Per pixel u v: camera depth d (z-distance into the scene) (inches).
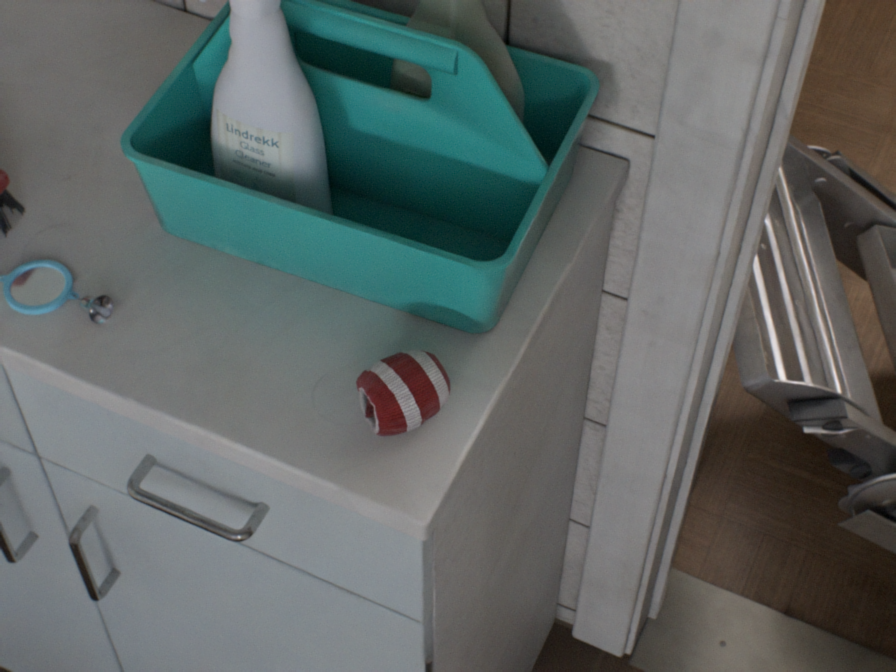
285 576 45.38
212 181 40.22
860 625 72.42
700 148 43.94
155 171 41.10
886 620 72.62
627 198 47.80
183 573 48.96
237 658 52.72
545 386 48.08
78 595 55.26
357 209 44.53
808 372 60.86
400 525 38.34
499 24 44.62
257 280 42.88
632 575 64.59
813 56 99.06
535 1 43.32
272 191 42.00
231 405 40.04
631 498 59.99
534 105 44.85
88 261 43.24
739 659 70.95
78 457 45.62
